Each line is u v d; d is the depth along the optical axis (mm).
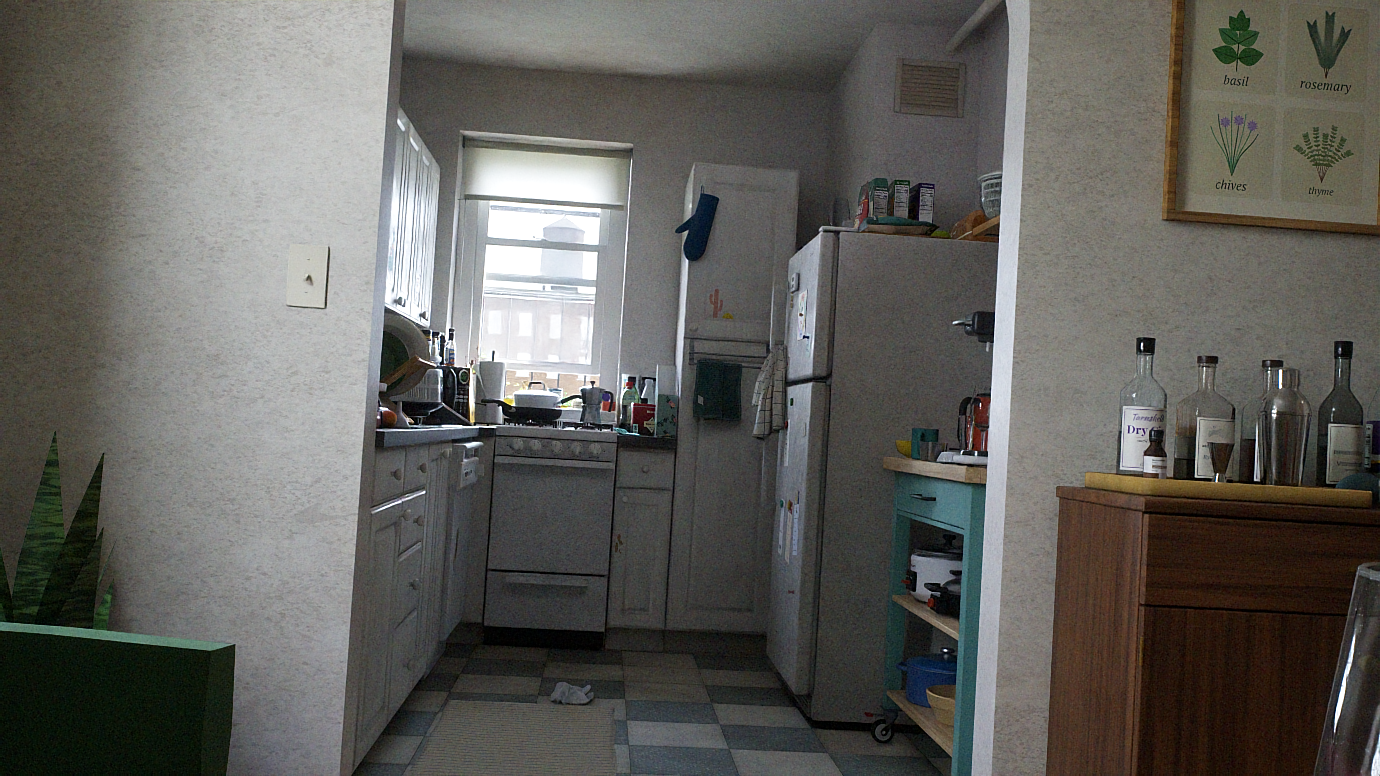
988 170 4764
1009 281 2394
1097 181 2370
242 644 2223
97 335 2222
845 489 4091
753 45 5310
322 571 2238
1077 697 2187
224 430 2233
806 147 5958
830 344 4113
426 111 5828
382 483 3044
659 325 5877
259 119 2256
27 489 2204
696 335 5275
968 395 4132
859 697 4072
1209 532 1962
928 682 3683
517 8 5015
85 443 2214
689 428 5259
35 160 2224
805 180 5953
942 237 4172
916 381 4121
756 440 5279
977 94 4929
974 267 4148
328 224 2259
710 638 5322
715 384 5176
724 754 3682
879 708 4076
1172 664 1950
